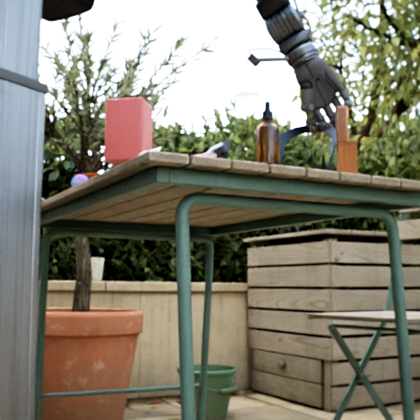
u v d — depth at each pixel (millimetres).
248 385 3245
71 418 2252
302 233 2847
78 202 1251
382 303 2815
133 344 2409
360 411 2675
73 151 2498
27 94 905
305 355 2797
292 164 3985
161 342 3051
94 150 2513
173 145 3625
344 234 2780
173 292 3107
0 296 843
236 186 969
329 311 2699
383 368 2781
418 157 3731
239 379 3225
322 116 1287
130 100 1251
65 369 2243
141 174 962
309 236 2903
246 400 2947
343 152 1115
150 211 1484
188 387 907
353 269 2758
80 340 2243
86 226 1701
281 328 2974
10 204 867
